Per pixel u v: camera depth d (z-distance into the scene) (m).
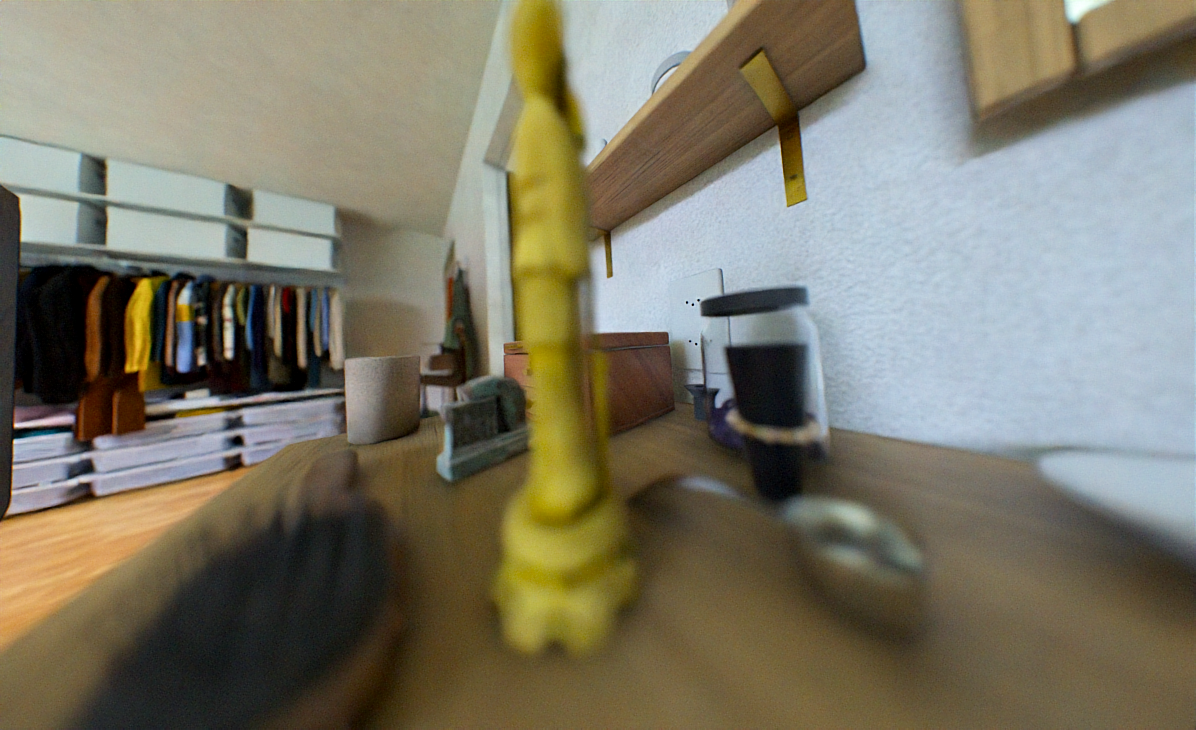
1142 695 0.059
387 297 2.863
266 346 2.002
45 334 1.453
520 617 0.079
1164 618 0.074
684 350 0.376
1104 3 0.125
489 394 0.210
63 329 1.489
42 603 0.913
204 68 1.257
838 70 0.226
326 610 0.071
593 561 0.083
